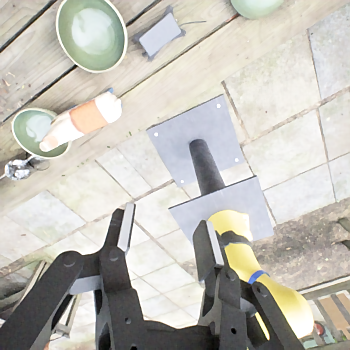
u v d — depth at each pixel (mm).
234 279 114
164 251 2021
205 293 122
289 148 1450
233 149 1417
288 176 1584
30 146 472
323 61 1154
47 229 1773
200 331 88
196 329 88
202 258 135
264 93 1234
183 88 460
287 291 516
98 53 400
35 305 74
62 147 490
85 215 1704
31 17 380
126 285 91
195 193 1633
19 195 599
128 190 1585
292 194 1687
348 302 1584
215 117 1287
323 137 1420
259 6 356
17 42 399
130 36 402
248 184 713
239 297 106
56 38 399
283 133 1384
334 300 1470
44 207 1637
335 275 2417
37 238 1829
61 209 1658
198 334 87
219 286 107
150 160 1448
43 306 75
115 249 103
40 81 438
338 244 2091
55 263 88
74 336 2980
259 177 1576
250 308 113
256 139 1402
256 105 1271
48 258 1982
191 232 834
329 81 1214
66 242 1874
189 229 824
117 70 434
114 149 1389
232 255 638
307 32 1079
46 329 75
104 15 366
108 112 374
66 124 369
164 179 1543
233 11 389
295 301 490
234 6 376
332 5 391
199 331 88
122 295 82
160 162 1460
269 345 99
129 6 377
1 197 600
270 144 1425
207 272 125
